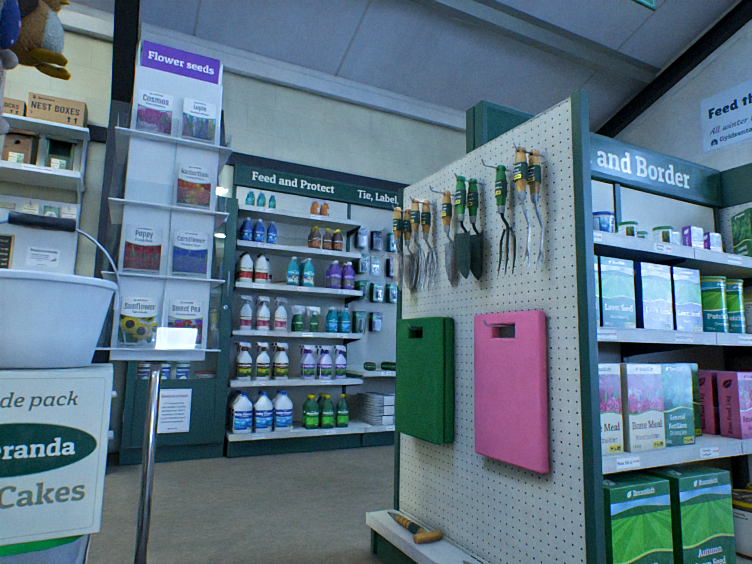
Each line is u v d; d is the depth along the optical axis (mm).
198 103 1370
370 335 4297
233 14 3774
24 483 628
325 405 3633
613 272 1395
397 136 4680
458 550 1496
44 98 3240
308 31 3990
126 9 3071
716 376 1606
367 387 4230
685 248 1607
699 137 4514
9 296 673
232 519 2142
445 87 4716
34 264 3265
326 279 3944
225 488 2596
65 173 3065
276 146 4128
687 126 4622
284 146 4160
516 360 1297
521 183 1259
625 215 1919
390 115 4671
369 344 4283
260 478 2803
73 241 3370
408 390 1701
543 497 1230
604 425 1241
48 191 3361
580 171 1196
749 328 1800
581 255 1173
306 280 3756
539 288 1297
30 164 2988
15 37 887
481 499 1437
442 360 1579
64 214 3320
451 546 1525
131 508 2256
